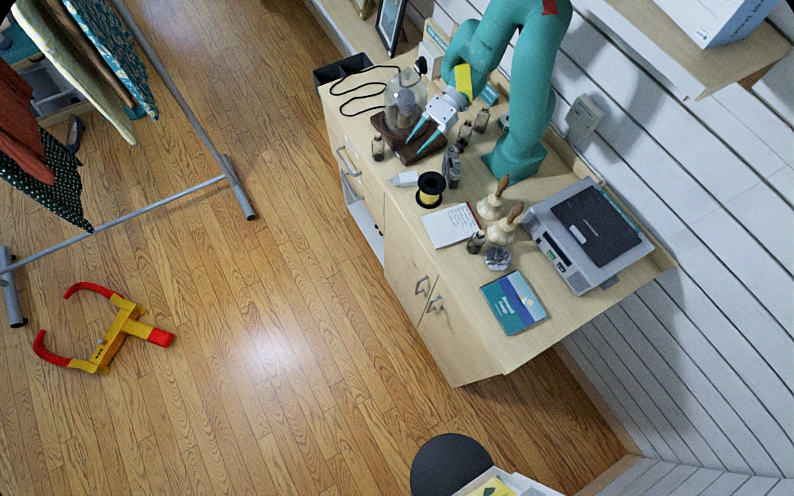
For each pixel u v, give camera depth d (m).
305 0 2.624
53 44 0.925
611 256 0.902
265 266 1.881
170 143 2.161
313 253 1.918
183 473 1.512
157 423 1.581
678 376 1.150
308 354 1.718
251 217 1.922
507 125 1.147
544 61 0.673
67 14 0.927
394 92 1.220
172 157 2.123
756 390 0.925
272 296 1.821
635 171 0.962
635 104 0.867
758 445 0.990
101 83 1.210
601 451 1.597
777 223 0.721
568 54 0.963
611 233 0.927
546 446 1.598
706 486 1.120
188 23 2.569
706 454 1.187
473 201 1.065
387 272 1.666
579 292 0.936
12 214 1.948
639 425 1.441
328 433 1.591
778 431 0.916
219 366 1.683
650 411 1.342
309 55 2.480
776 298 0.785
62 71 0.977
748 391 0.947
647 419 1.379
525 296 0.947
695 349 1.038
